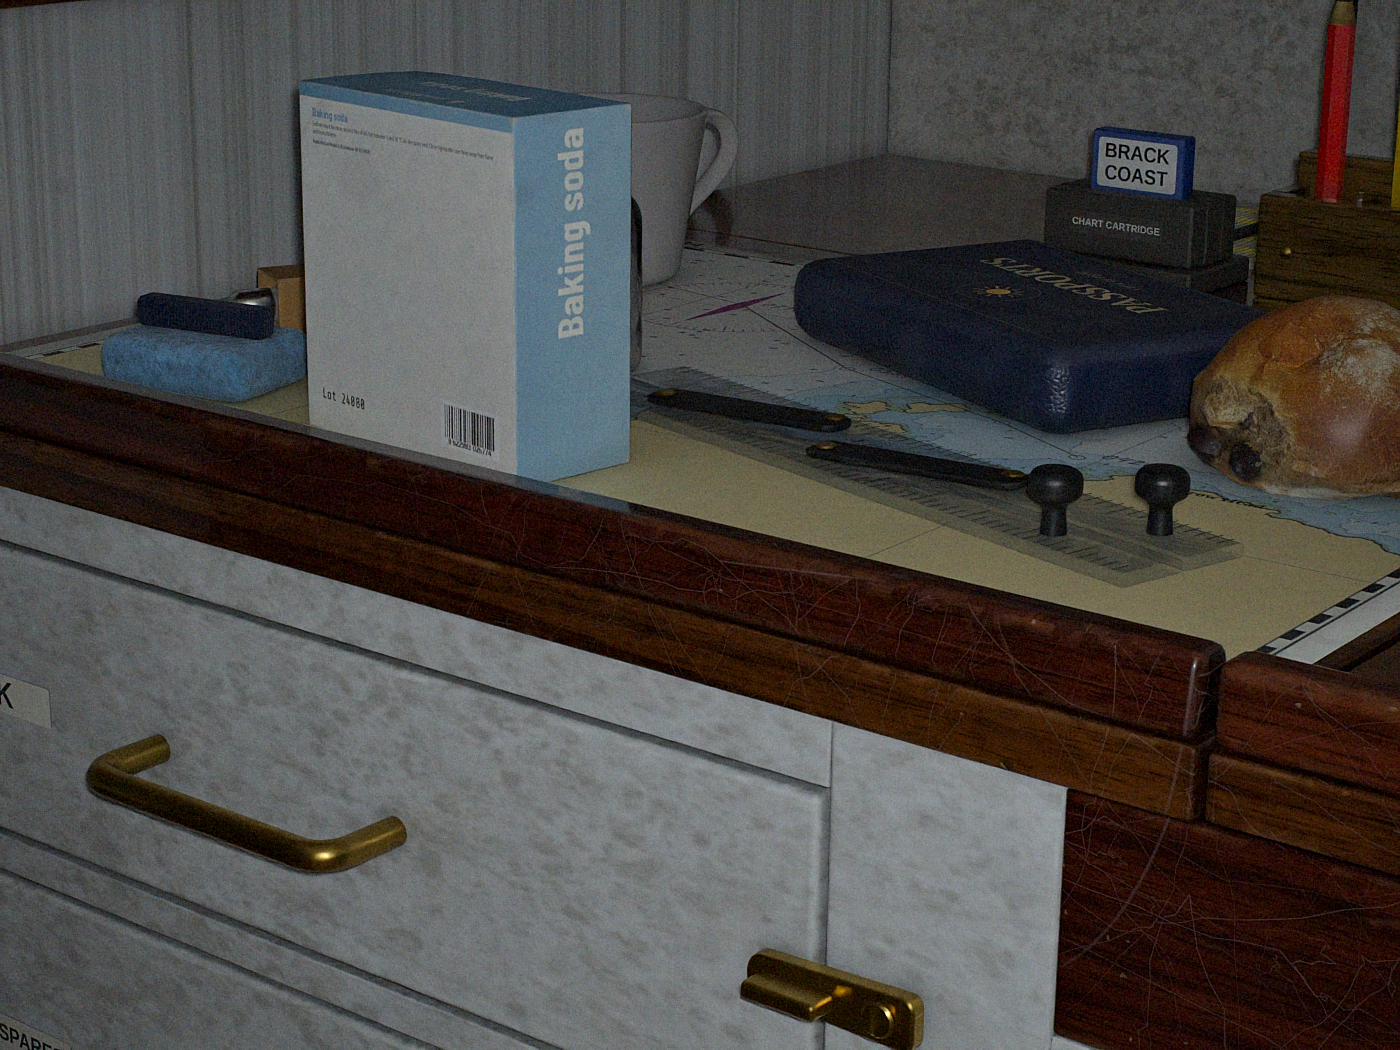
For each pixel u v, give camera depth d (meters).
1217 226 1.299
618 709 0.871
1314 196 1.261
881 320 1.125
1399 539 0.921
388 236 0.986
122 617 1.015
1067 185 1.328
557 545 0.866
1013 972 0.797
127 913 1.056
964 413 1.074
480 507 0.883
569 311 0.962
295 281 1.171
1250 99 1.517
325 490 0.927
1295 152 1.508
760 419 1.035
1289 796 0.722
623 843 0.881
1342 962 0.728
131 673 1.019
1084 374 1.030
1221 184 1.540
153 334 1.089
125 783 0.975
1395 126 1.469
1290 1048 0.744
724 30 1.527
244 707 0.983
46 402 1.009
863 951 0.830
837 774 0.821
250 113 1.262
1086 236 1.316
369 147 0.983
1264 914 0.740
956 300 1.106
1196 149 1.545
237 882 1.008
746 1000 0.863
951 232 1.433
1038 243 1.222
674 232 1.288
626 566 0.849
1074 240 1.320
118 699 1.028
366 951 0.972
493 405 0.962
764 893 0.849
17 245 1.172
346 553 0.927
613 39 1.454
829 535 0.917
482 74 1.379
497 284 0.947
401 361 0.995
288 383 1.099
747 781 0.843
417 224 0.972
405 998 0.966
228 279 1.271
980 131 1.630
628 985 0.894
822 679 0.811
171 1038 1.054
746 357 1.159
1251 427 0.969
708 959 0.870
